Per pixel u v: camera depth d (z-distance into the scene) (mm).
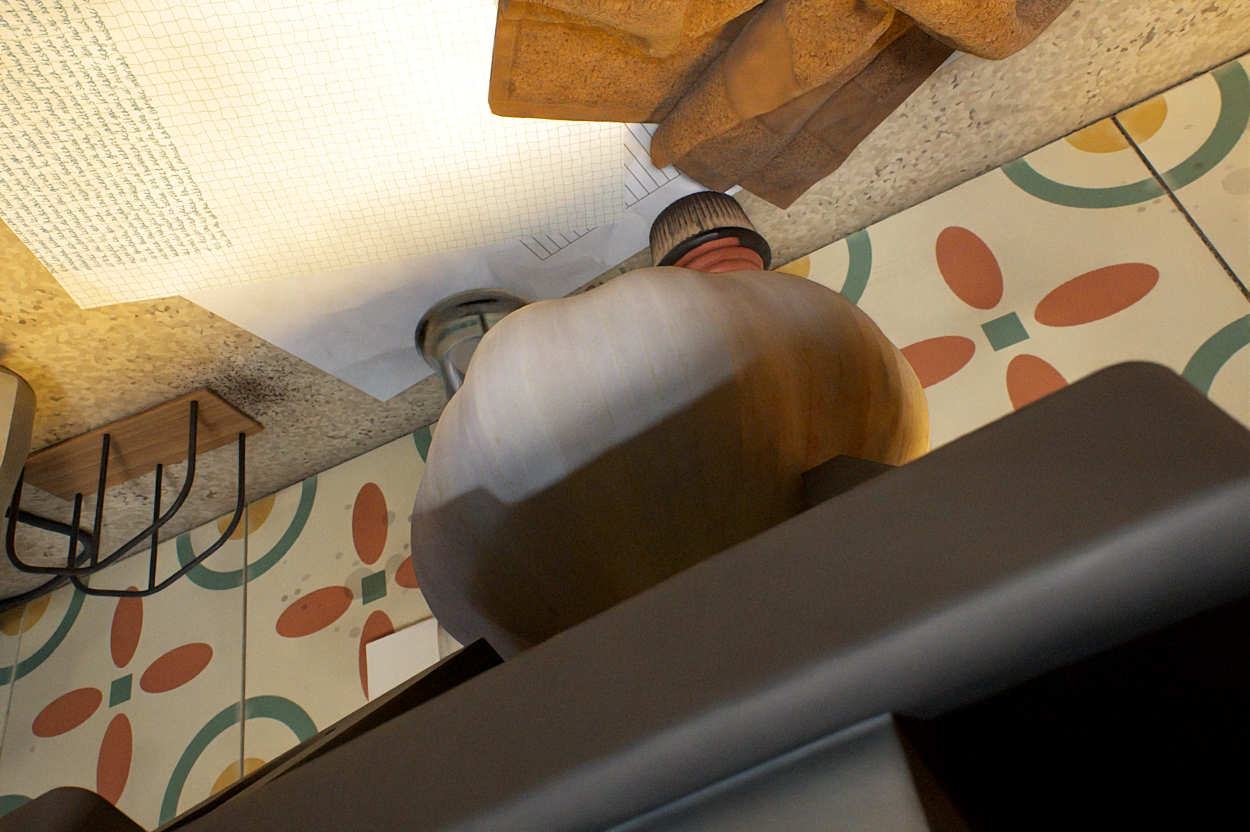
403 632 528
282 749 538
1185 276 447
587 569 84
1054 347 457
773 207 504
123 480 580
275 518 620
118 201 408
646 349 84
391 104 396
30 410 492
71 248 425
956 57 444
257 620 587
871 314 505
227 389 533
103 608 647
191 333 489
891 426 89
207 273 454
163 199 411
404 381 561
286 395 549
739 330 85
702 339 83
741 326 85
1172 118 484
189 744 566
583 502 82
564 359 85
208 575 621
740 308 87
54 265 432
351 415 580
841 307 93
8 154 379
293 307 487
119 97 368
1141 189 474
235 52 362
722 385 81
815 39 370
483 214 459
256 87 376
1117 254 464
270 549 609
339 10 356
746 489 81
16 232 412
